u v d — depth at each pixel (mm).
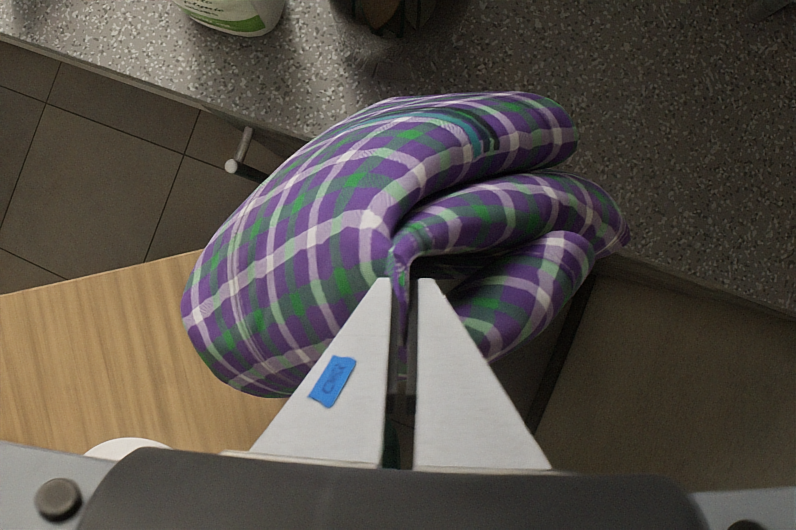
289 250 218
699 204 432
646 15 459
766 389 512
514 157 238
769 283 407
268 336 238
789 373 485
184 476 72
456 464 104
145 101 1540
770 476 451
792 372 481
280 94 537
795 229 405
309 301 203
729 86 433
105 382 625
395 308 144
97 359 630
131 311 626
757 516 64
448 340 131
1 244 1601
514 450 104
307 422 119
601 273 925
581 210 239
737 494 67
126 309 628
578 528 55
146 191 1513
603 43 467
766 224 413
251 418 581
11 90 1645
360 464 106
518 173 250
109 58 584
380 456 112
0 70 1660
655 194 443
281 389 272
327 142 271
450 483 67
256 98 542
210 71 556
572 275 203
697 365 667
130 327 624
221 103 550
